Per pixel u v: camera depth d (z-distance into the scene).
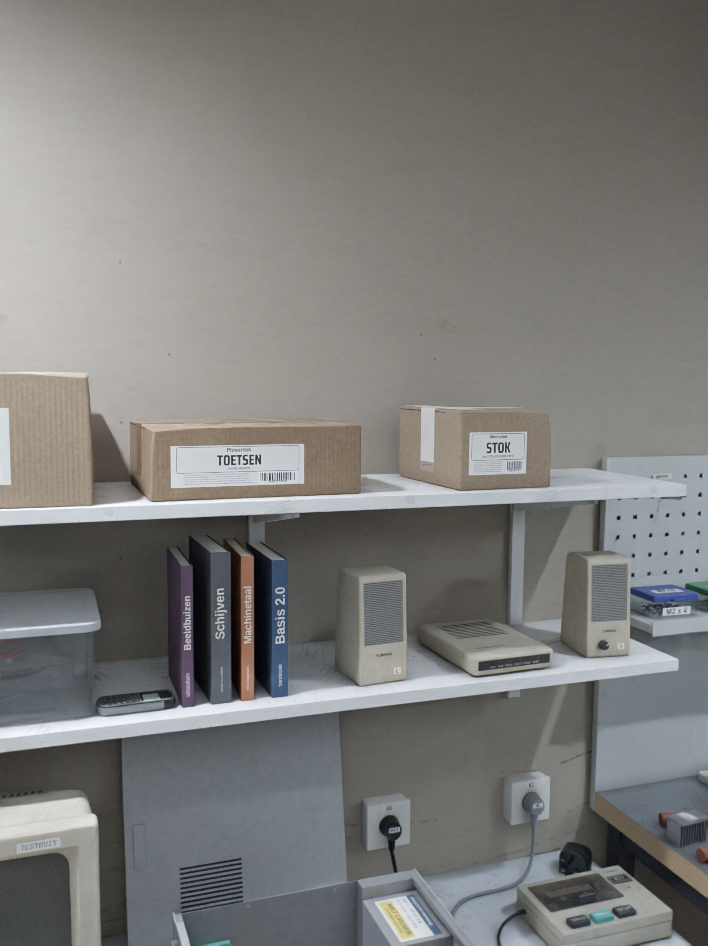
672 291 1.749
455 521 1.641
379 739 1.634
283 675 1.294
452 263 1.589
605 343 1.710
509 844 1.750
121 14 1.367
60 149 1.357
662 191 1.718
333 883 1.556
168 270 1.428
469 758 1.701
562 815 1.785
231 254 1.458
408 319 1.572
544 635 1.620
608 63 1.652
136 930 1.445
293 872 1.534
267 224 1.473
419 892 1.340
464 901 1.603
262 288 1.480
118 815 1.488
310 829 1.549
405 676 1.369
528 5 1.588
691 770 1.854
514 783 1.698
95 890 1.117
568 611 1.543
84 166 1.371
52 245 1.367
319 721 1.569
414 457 1.486
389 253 1.548
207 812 1.495
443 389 1.607
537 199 1.632
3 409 1.114
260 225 1.469
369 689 1.331
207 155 1.430
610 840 1.767
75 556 1.424
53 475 1.141
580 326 1.688
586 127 1.650
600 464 1.733
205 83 1.418
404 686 1.345
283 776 1.541
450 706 1.676
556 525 1.714
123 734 1.192
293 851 1.537
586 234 1.673
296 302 1.502
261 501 1.223
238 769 1.517
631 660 1.479
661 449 1.777
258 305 1.481
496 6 1.568
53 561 1.413
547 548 1.712
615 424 1.735
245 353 1.482
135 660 1.458
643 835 1.638
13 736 1.147
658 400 1.763
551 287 1.659
